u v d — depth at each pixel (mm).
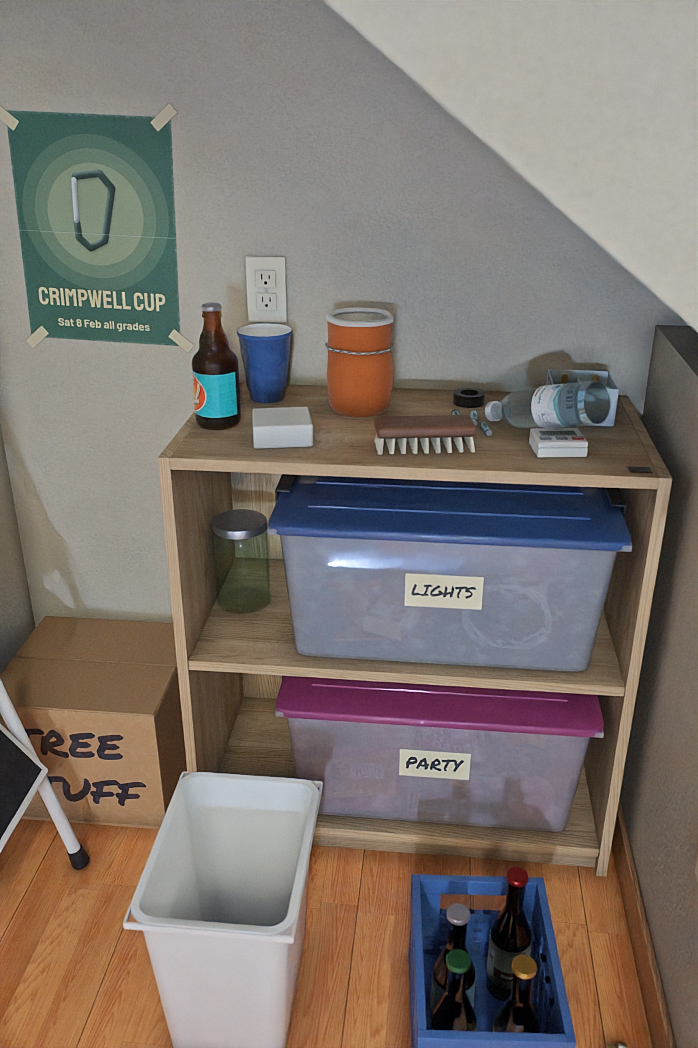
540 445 1367
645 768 1512
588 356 1622
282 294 1625
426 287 1599
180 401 1736
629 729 1496
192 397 1730
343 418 1531
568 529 1399
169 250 1616
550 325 1605
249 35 1458
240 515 1654
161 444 1779
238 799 1435
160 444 1779
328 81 1475
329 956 1487
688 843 1250
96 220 1606
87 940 1514
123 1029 1373
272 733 1900
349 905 1579
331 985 1440
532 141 661
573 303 1585
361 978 1451
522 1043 1176
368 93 1476
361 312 1551
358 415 1533
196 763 1621
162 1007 1406
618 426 1498
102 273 1645
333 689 1609
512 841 1632
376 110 1486
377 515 1443
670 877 1331
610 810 1571
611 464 1351
